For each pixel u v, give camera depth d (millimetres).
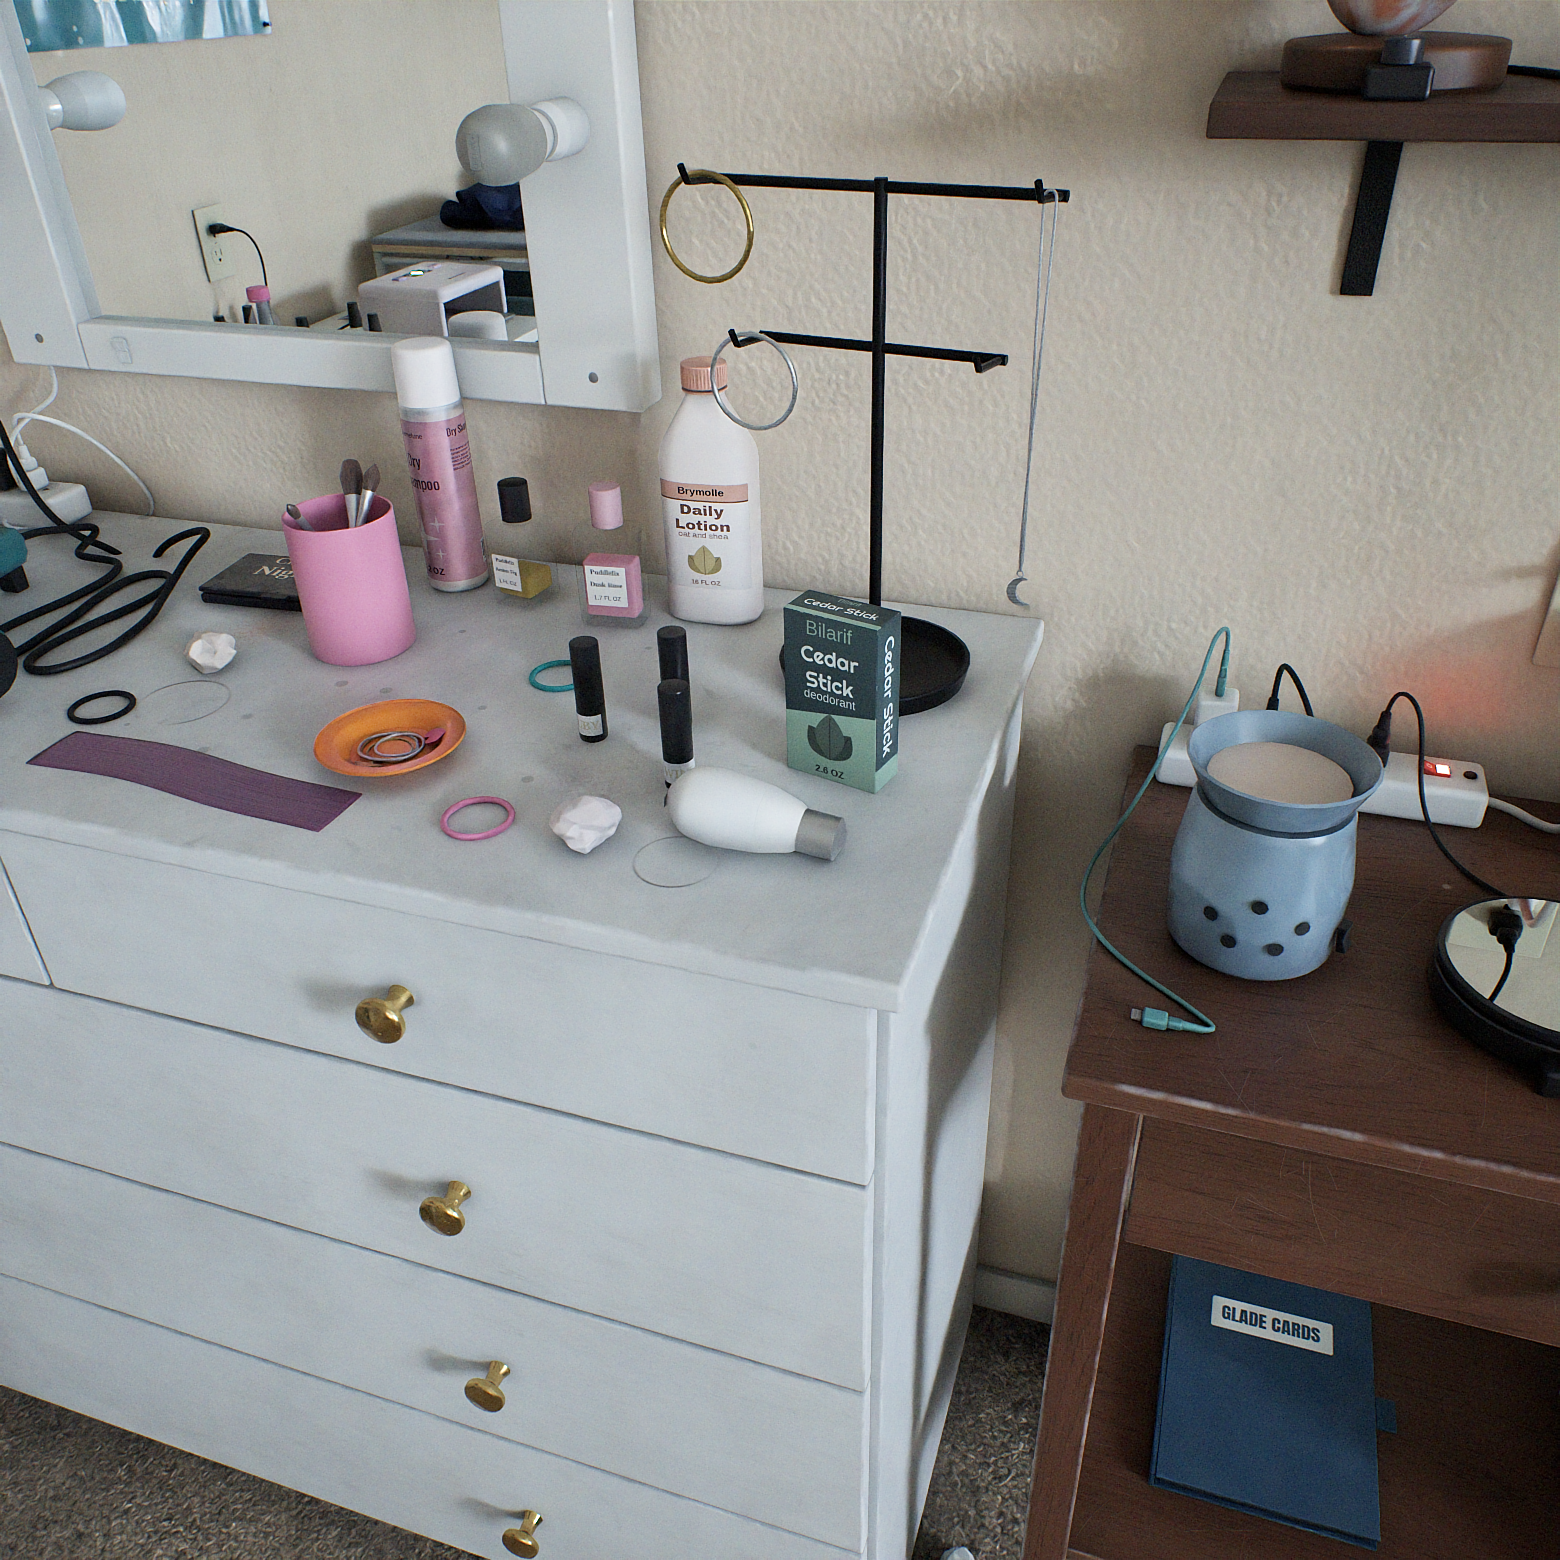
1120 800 1130
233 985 887
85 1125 1046
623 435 1104
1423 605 966
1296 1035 794
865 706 814
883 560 1086
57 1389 1338
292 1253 1045
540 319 1019
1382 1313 1222
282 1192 1003
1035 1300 1478
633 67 930
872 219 951
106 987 936
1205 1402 1136
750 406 1054
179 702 972
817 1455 952
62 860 876
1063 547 1031
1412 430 909
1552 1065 743
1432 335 875
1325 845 777
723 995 742
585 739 907
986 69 879
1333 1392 1141
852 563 1097
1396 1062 773
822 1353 887
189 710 962
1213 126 706
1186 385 941
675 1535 1081
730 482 989
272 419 1210
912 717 925
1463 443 902
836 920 738
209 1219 1060
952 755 881
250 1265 1077
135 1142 1035
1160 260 904
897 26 883
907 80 897
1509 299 851
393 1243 989
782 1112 777
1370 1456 1093
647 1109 815
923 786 850
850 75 907
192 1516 1337
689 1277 891
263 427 1218
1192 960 853
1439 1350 1189
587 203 961
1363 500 942
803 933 729
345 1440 1187
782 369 1030
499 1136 878
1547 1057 748
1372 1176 752
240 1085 946
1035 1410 1407
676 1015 763
